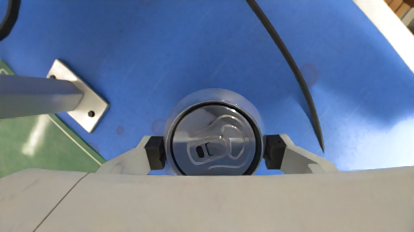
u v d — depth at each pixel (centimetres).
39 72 20.7
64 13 19.1
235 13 17.8
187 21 18.3
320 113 18.9
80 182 5.9
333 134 19.1
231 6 17.7
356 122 18.7
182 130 8.9
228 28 18.1
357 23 16.8
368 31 16.8
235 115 8.6
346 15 16.8
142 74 19.7
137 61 19.5
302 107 18.9
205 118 8.7
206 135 8.9
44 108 15.5
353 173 5.7
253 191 5.4
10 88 11.6
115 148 21.5
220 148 8.8
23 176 6.1
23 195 5.2
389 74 17.4
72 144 21.7
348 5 16.6
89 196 5.3
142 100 20.2
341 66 17.8
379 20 16.6
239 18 17.9
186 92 19.7
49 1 19.0
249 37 18.1
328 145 19.4
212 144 8.8
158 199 5.2
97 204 5.1
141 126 20.8
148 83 19.8
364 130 18.7
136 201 5.2
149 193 5.5
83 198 5.3
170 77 19.5
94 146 21.7
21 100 12.5
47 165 22.6
